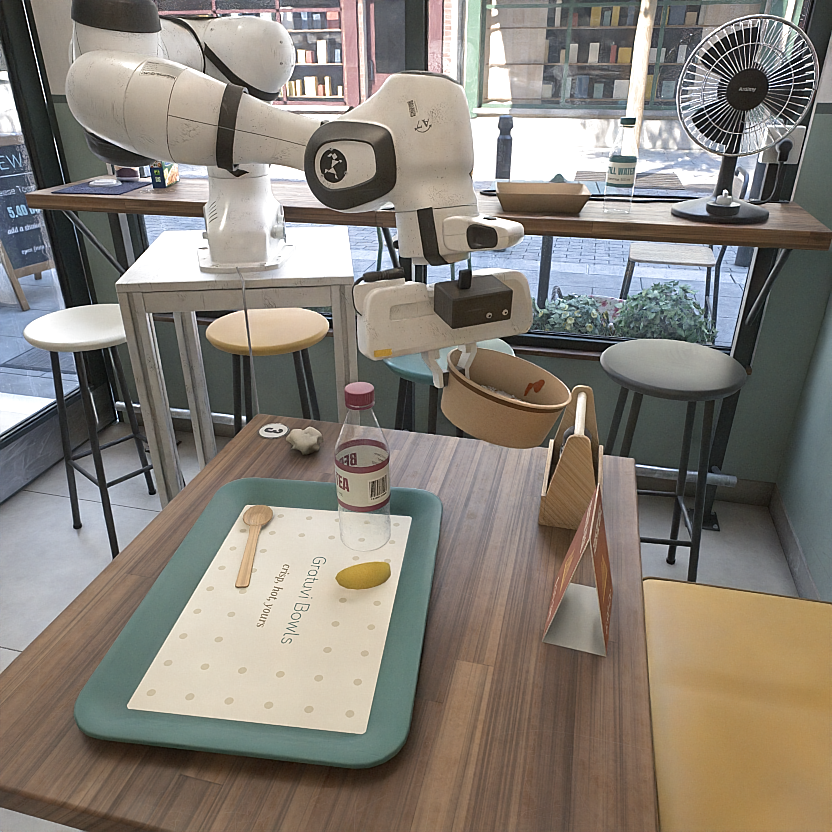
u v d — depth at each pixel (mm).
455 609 754
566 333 2169
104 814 551
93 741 609
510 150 4789
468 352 773
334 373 2379
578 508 864
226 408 2562
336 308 1195
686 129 1508
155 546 852
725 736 947
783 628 1111
